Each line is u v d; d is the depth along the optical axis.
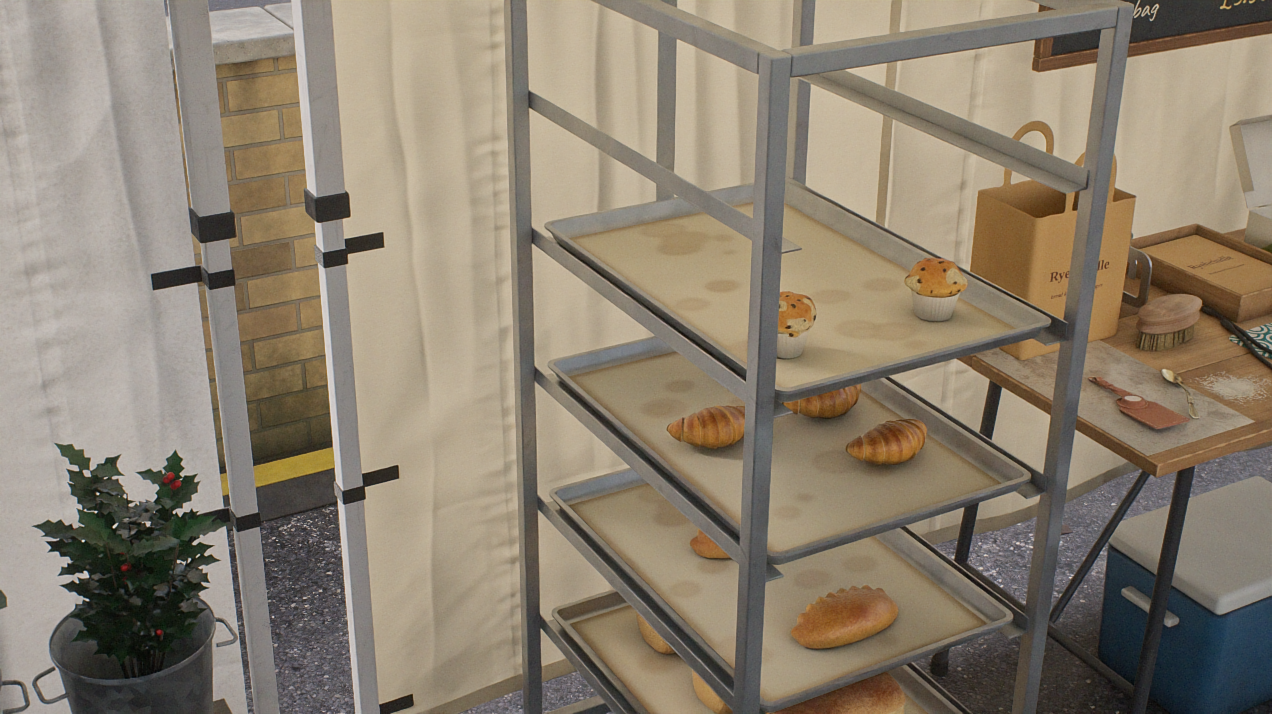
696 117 2.507
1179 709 2.909
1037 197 2.640
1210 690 2.856
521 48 2.178
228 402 2.249
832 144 2.653
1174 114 3.045
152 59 2.056
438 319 2.417
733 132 2.547
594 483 2.523
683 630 2.167
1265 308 2.718
